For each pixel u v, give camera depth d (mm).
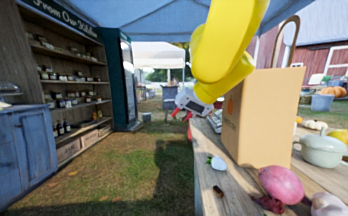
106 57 2835
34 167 1528
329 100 4936
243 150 462
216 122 800
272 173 345
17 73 1609
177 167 1753
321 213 296
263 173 359
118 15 3276
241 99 438
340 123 3698
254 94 428
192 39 309
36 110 1508
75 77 2337
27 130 1452
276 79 417
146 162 1873
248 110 437
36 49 1765
